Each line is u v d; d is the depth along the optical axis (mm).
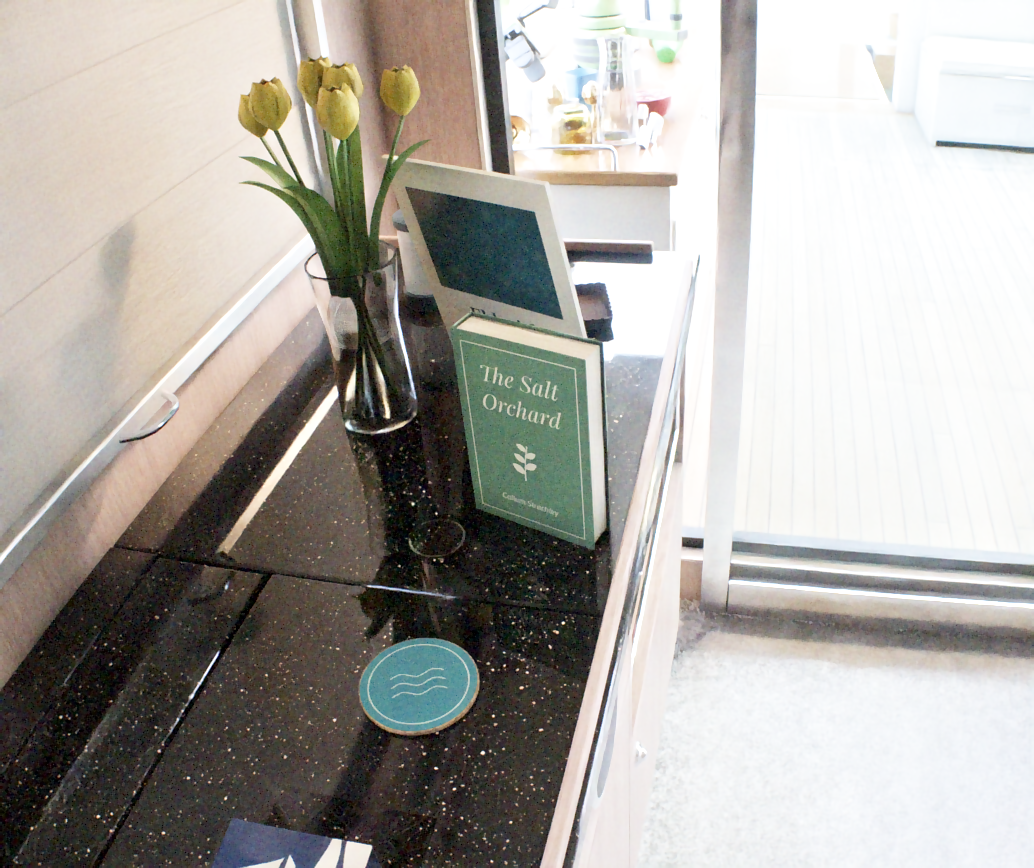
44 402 733
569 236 1706
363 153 1370
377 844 583
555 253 861
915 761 1519
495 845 578
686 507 2147
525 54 1599
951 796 1449
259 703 690
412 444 961
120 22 771
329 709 682
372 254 891
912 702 1625
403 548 829
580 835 584
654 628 1208
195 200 927
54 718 683
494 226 885
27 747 658
